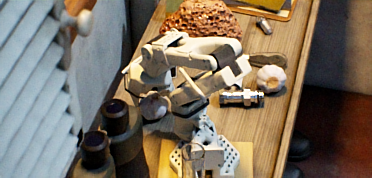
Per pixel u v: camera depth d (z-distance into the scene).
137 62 1.212
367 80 2.550
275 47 1.429
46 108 0.697
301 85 1.331
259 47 1.429
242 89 1.301
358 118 2.507
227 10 1.346
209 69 1.043
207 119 1.171
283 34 1.457
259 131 1.268
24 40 0.626
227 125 1.279
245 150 1.221
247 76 1.369
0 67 0.597
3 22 0.590
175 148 1.204
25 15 0.640
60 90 0.750
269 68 1.313
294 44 1.435
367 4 2.352
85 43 1.346
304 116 2.516
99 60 1.441
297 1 1.535
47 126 0.718
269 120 1.287
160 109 1.266
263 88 1.320
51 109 0.731
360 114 2.520
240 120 1.287
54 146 0.742
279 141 1.251
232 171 1.167
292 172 2.266
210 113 1.300
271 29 1.451
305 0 1.538
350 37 2.452
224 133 1.265
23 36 0.627
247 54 1.414
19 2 0.610
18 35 0.625
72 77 0.758
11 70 0.633
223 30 1.347
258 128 1.273
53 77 0.721
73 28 1.073
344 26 2.429
